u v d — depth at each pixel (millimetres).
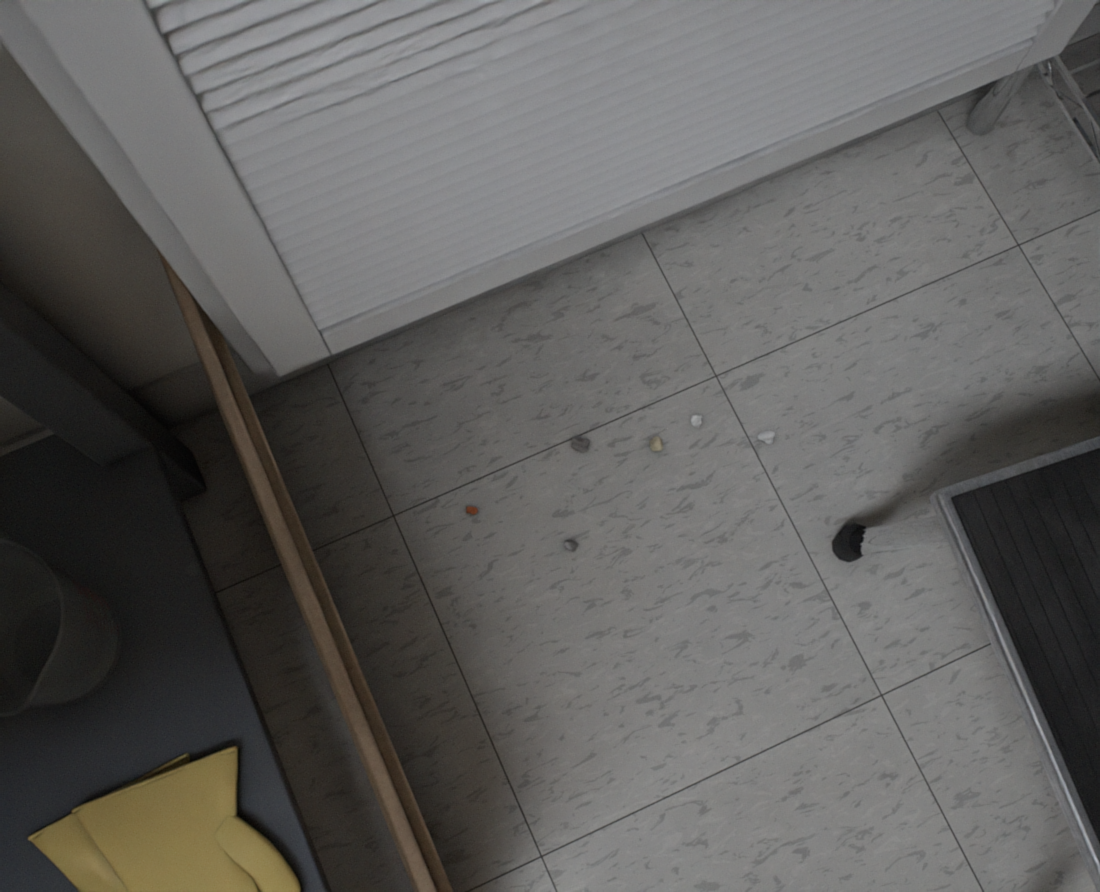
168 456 950
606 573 1039
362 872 976
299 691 1012
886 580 1040
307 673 1016
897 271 1114
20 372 722
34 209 703
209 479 1058
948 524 825
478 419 1074
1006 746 1005
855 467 1065
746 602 1034
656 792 993
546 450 1067
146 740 856
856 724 1008
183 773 837
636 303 1104
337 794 991
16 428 950
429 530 1048
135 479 905
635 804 991
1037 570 812
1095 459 831
